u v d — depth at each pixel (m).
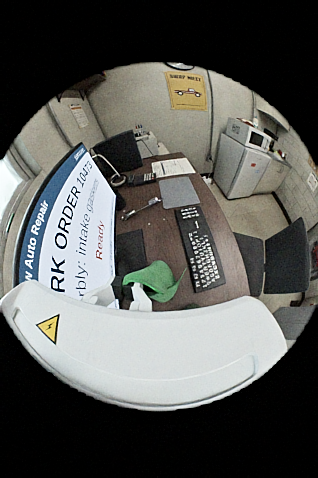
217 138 0.877
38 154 0.131
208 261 0.376
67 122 0.199
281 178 0.752
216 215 0.464
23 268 0.053
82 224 0.210
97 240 0.261
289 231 0.309
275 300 0.635
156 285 0.089
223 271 0.355
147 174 0.615
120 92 0.279
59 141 0.220
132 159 0.637
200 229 0.437
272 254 0.460
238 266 0.359
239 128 0.467
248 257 0.588
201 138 0.910
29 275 0.061
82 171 0.214
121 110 0.504
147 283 0.084
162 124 0.744
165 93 0.363
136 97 0.386
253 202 1.233
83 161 0.213
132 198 0.588
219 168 1.191
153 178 0.588
